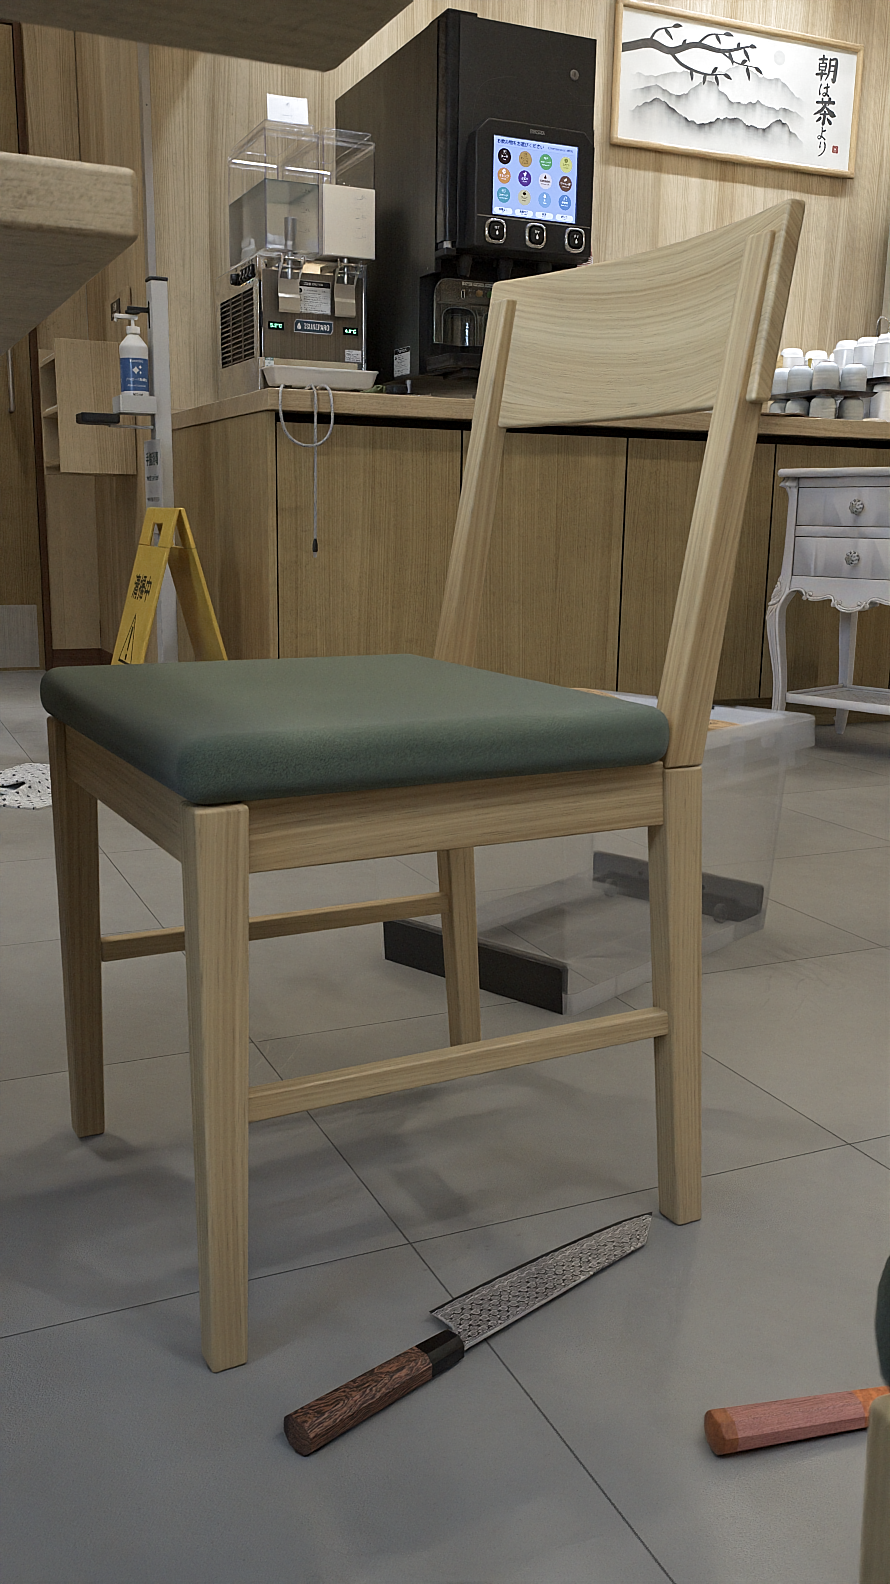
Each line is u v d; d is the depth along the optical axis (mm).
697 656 1000
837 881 2172
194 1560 749
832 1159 1227
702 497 996
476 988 1411
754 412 982
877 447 3694
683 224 4384
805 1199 1154
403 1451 837
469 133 3058
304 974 1692
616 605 3395
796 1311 991
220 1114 868
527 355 1268
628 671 3448
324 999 1606
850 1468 830
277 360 3381
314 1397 886
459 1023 1411
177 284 3761
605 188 4244
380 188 3452
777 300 958
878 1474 280
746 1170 1203
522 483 3218
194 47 339
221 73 3702
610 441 3295
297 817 872
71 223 570
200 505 3510
